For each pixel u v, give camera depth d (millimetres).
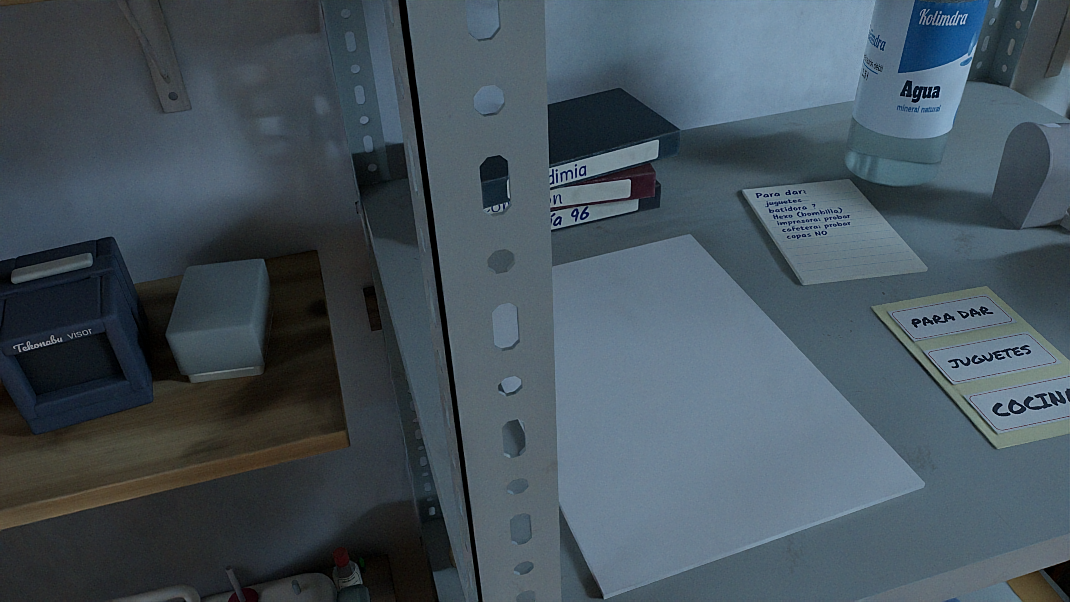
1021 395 562
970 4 676
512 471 300
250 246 851
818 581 457
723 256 705
